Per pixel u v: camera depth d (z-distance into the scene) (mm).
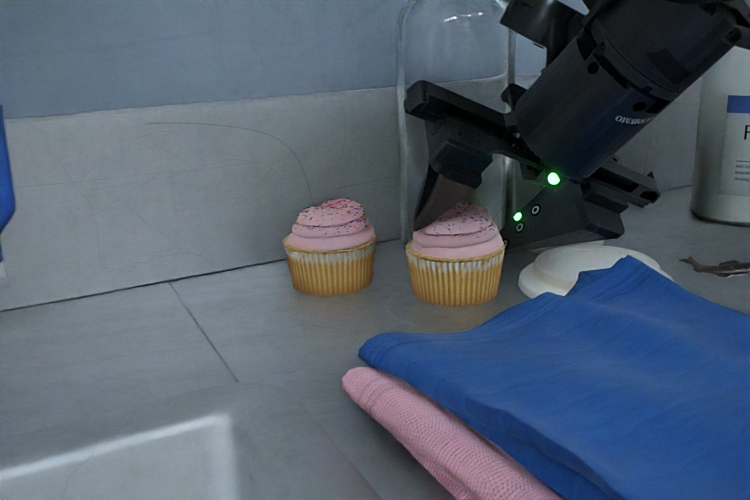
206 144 478
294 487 262
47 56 440
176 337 399
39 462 285
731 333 323
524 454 237
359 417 308
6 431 308
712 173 568
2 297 444
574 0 610
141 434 302
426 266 421
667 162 682
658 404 247
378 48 539
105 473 296
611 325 325
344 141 523
